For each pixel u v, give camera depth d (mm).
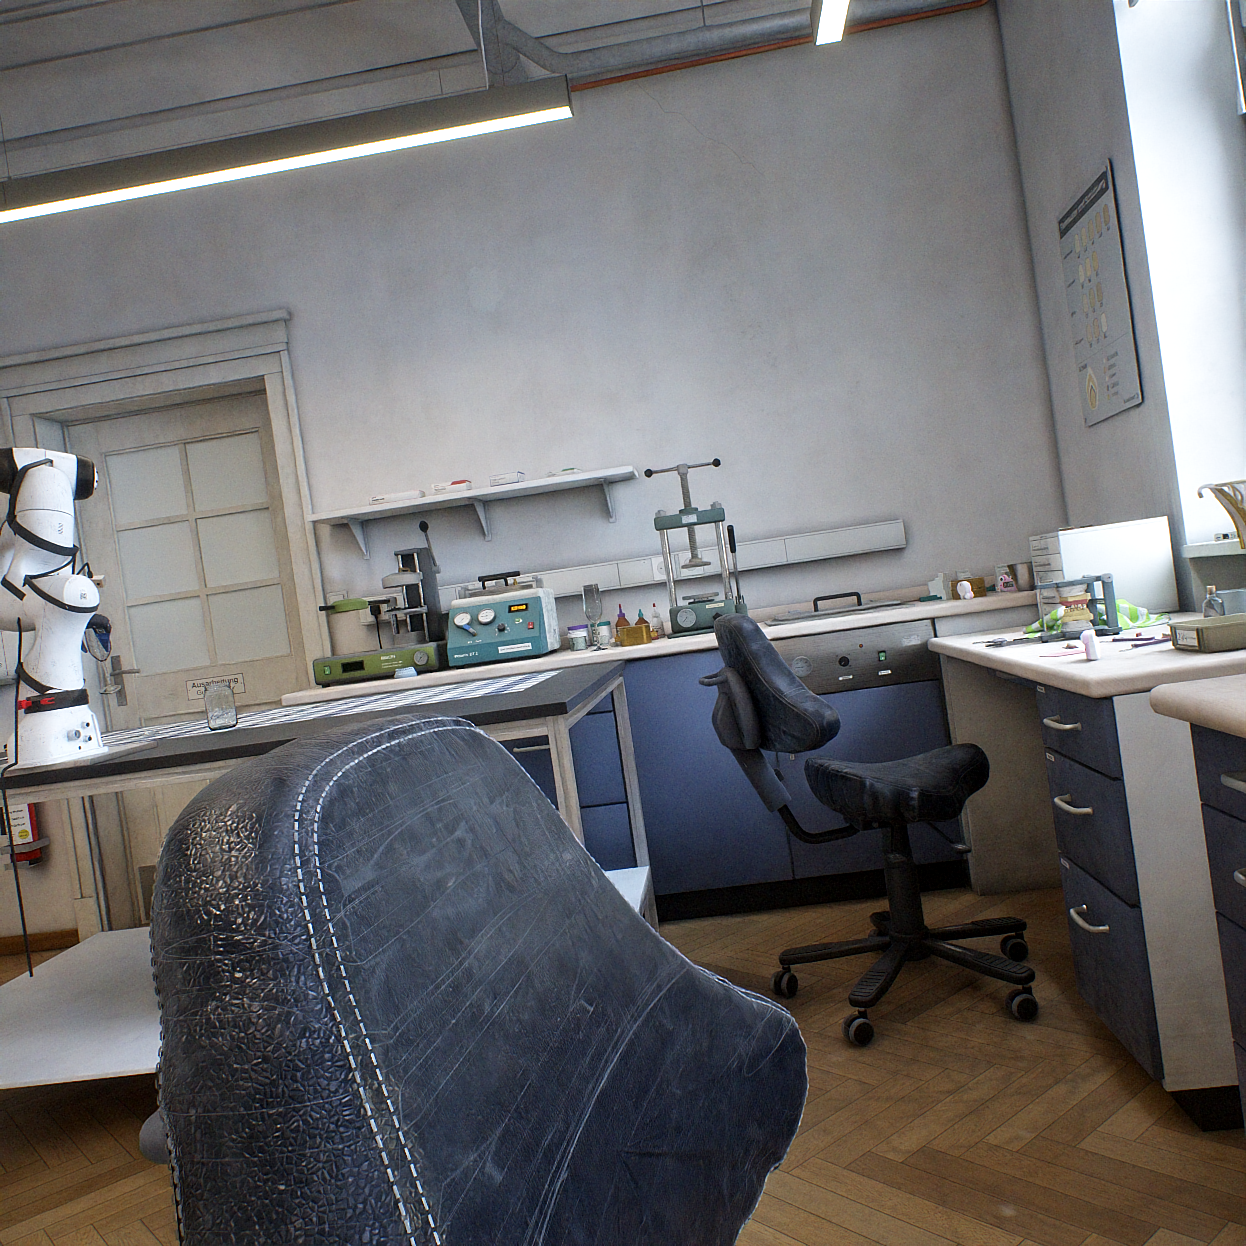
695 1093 569
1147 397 3125
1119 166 3093
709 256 4086
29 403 4324
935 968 2820
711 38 3545
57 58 4098
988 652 2622
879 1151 1972
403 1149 324
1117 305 3216
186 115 4254
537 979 464
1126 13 2978
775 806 2641
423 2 4050
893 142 4015
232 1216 313
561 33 4110
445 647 3810
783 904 3534
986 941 2964
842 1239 1727
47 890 4388
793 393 4071
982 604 3375
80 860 4354
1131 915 1881
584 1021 486
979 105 3984
